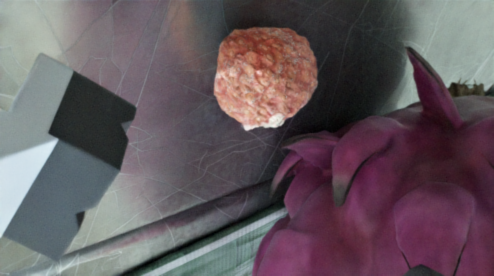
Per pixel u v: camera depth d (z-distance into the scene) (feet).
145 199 0.560
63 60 0.424
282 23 0.509
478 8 0.639
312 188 0.584
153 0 0.431
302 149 0.555
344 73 0.593
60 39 0.412
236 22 0.483
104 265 0.590
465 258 0.453
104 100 0.311
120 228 0.568
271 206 0.670
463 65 0.695
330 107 0.615
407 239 0.450
